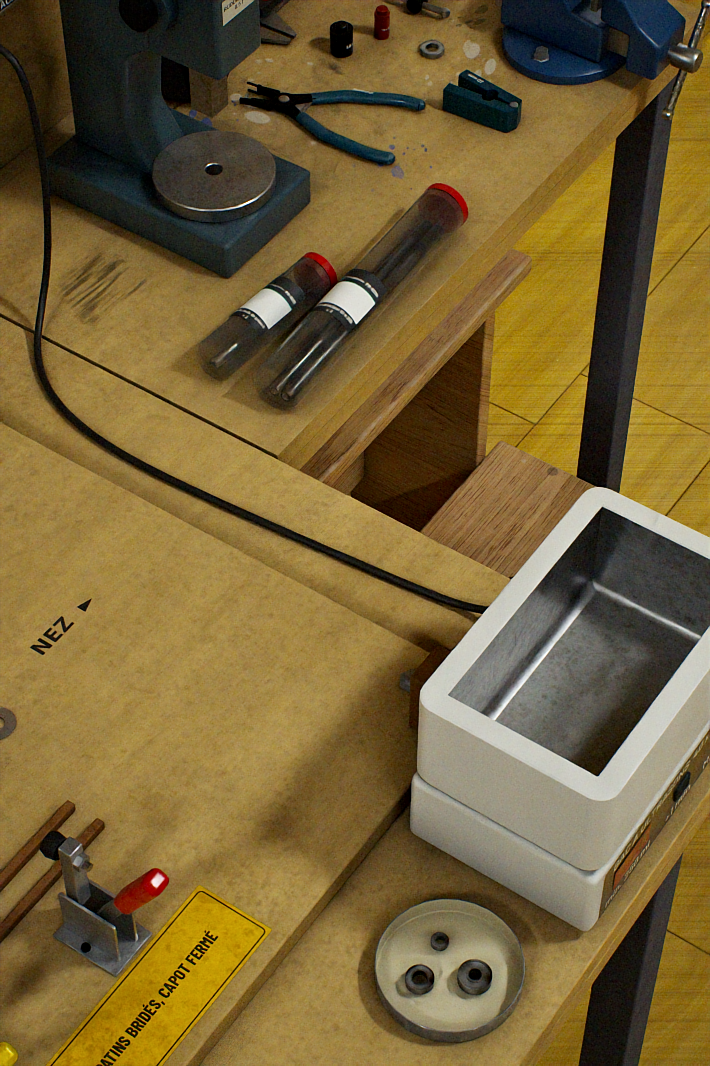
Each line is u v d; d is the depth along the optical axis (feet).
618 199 6.196
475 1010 3.844
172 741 4.153
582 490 6.864
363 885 4.014
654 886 4.105
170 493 4.648
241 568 4.435
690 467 8.045
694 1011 6.583
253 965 3.838
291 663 4.276
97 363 4.906
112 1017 3.770
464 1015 3.837
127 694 4.225
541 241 8.859
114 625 4.337
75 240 5.175
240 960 3.844
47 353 4.925
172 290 5.063
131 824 4.030
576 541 4.002
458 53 5.655
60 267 5.113
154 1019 3.768
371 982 3.883
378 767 4.115
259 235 5.109
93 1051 3.728
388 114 5.490
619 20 5.434
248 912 3.908
